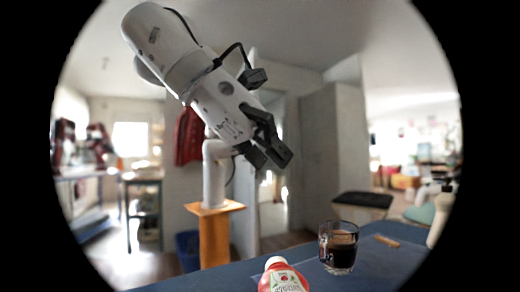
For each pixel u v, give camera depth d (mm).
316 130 2406
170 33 219
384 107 5210
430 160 4641
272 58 2585
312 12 1673
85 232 1773
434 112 4874
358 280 290
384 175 2444
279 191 4180
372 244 420
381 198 1245
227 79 236
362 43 2142
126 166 4110
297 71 2823
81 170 2713
